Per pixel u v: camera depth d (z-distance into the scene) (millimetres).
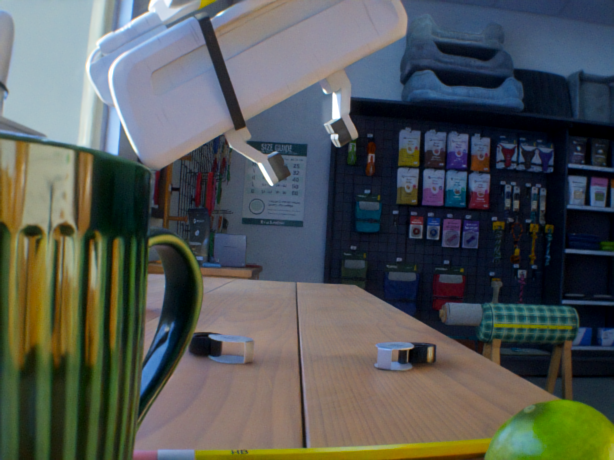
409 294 4710
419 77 4361
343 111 398
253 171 4860
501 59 4403
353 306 943
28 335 83
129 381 107
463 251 4961
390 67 4939
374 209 4670
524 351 4681
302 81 379
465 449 236
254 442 247
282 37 370
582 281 5039
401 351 450
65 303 89
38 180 83
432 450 232
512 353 4583
